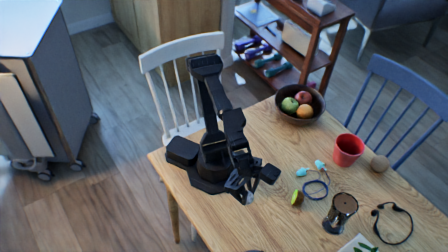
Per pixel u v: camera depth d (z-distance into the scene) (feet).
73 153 7.069
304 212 4.257
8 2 6.007
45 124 6.329
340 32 7.261
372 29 9.229
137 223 6.729
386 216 4.268
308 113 4.956
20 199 6.938
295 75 8.925
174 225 5.951
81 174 7.346
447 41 10.767
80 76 7.251
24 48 5.281
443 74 9.801
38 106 5.997
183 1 7.581
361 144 4.572
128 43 10.079
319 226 4.152
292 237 4.055
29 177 7.251
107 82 9.063
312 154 4.799
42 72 5.681
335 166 4.692
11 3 5.992
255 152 4.781
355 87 9.328
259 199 4.341
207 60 3.803
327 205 4.328
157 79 9.208
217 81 3.687
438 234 4.151
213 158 4.292
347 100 9.014
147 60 5.247
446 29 11.162
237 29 10.709
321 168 4.630
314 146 4.886
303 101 5.088
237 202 4.303
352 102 8.977
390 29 11.037
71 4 9.727
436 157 7.999
